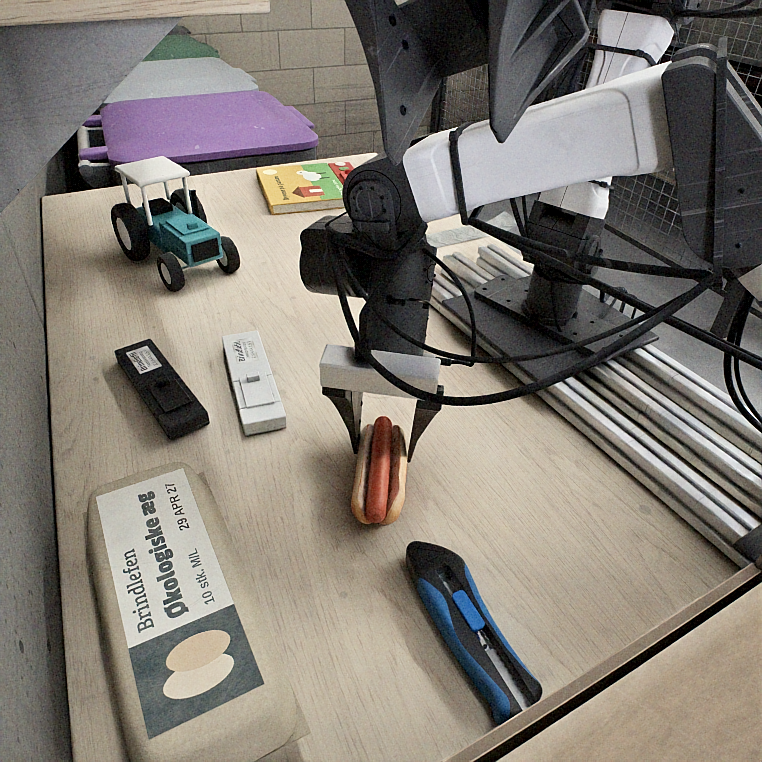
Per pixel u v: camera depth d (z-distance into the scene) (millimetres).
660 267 370
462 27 335
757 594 155
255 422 609
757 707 132
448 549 490
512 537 529
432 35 349
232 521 534
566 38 307
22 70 412
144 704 342
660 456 570
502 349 691
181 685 351
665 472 552
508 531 534
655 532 536
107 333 762
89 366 707
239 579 415
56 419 632
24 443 504
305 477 578
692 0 547
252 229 1020
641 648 150
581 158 379
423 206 441
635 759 123
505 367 721
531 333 719
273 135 1325
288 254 949
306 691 418
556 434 636
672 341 2319
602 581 495
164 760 322
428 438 626
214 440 614
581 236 620
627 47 565
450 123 3978
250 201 1118
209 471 581
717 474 577
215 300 833
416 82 352
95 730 393
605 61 579
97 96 442
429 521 540
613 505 560
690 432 596
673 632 155
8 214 724
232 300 834
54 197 1114
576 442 627
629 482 584
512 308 745
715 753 124
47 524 506
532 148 390
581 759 123
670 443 617
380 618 464
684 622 156
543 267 672
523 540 526
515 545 522
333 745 391
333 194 1101
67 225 1017
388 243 465
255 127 1344
